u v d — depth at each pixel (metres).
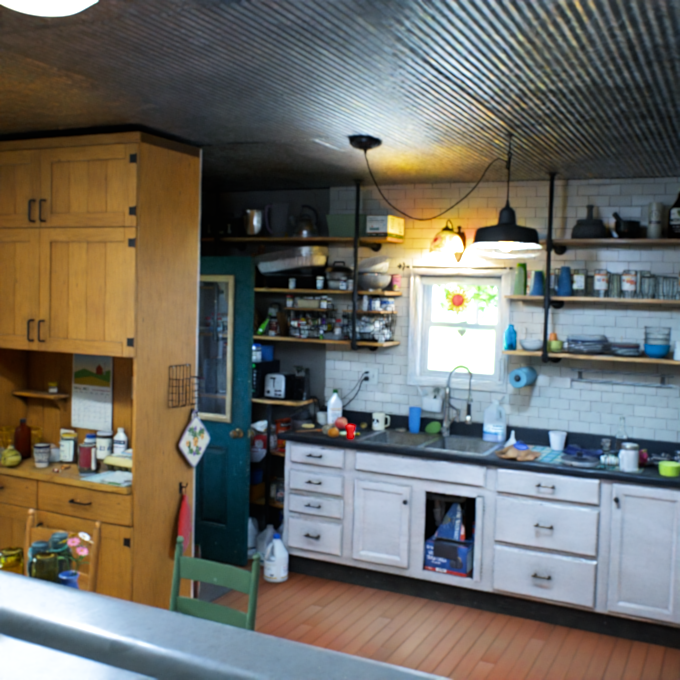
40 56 2.641
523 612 4.690
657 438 4.857
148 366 3.853
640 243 4.663
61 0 1.453
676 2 1.997
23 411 4.676
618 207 4.909
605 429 4.985
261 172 5.084
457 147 4.064
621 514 4.362
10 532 4.147
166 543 4.044
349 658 0.309
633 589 4.355
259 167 4.881
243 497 5.373
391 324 5.572
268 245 5.974
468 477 4.721
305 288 5.606
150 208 3.810
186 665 0.302
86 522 3.915
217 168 4.981
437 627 4.529
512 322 5.211
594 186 4.964
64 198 3.914
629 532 4.354
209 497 5.503
